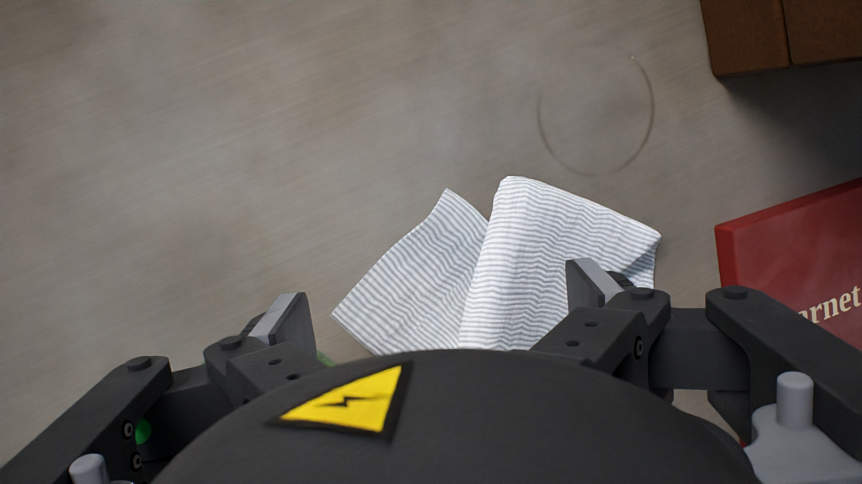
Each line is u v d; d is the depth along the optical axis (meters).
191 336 0.237
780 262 0.300
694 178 0.294
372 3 0.238
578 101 0.270
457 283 0.262
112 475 0.104
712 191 0.299
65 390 0.226
